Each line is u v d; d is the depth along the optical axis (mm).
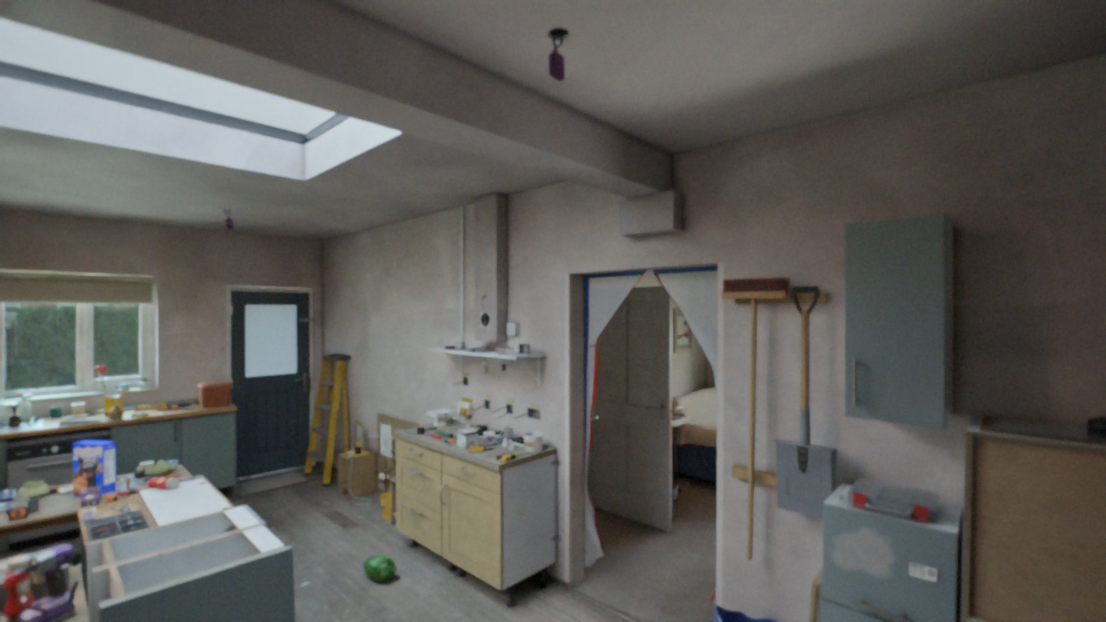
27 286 4070
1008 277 1737
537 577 3328
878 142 2010
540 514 3139
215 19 1128
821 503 2045
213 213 4196
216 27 1130
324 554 3633
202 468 4461
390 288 4736
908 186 1941
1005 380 1742
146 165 2807
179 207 3945
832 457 2011
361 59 1387
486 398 3745
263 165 2974
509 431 3416
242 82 1336
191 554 1934
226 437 4602
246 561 1815
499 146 1873
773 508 2300
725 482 2461
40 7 986
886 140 1991
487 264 3564
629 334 4273
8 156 2608
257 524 2135
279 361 5507
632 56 1631
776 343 2293
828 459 2013
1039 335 1680
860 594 1745
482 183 3254
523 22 1438
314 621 2832
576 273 3189
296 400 5640
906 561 1653
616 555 3631
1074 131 1617
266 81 1332
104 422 3935
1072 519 1386
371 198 3673
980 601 1527
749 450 2287
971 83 1795
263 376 5377
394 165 2848
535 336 3384
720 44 1554
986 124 1775
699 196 2557
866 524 1735
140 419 4105
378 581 3269
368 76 1403
